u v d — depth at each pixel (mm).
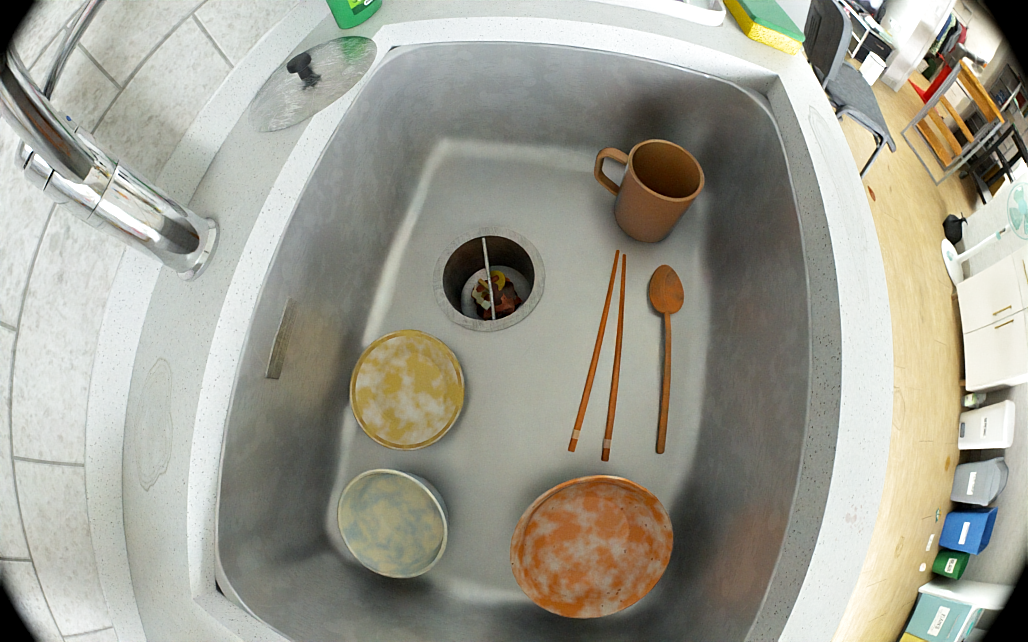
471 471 340
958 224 850
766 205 258
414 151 415
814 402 168
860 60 1408
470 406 358
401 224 414
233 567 182
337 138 269
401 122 364
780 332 222
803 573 120
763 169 262
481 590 299
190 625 125
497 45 284
